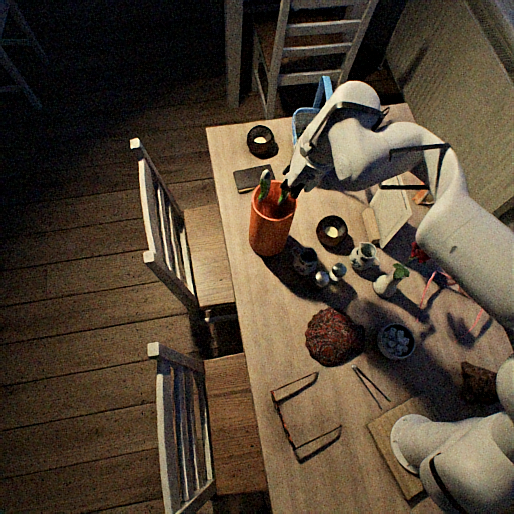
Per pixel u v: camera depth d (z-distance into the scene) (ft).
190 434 3.515
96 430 5.275
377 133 1.836
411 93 6.827
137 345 5.720
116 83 7.624
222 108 7.457
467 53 5.336
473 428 1.945
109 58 7.866
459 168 1.682
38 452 5.155
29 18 8.238
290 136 4.195
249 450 3.895
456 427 2.370
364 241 3.742
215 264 4.642
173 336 5.785
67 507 4.931
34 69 7.699
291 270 3.608
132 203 6.617
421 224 1.608
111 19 8.295
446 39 5.733
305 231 3.765
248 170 3.940
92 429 5.278
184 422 3.280
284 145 4.147
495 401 3.131
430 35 6.051
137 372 5.576
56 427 5.277
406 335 3.320
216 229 4.819
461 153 5.775
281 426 3.100
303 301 3.498
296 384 3.225
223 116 7.384
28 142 7.033
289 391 3.202
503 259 1.387
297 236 3.742
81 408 5.377
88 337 5.745
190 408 3.597
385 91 7.738
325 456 3.027
